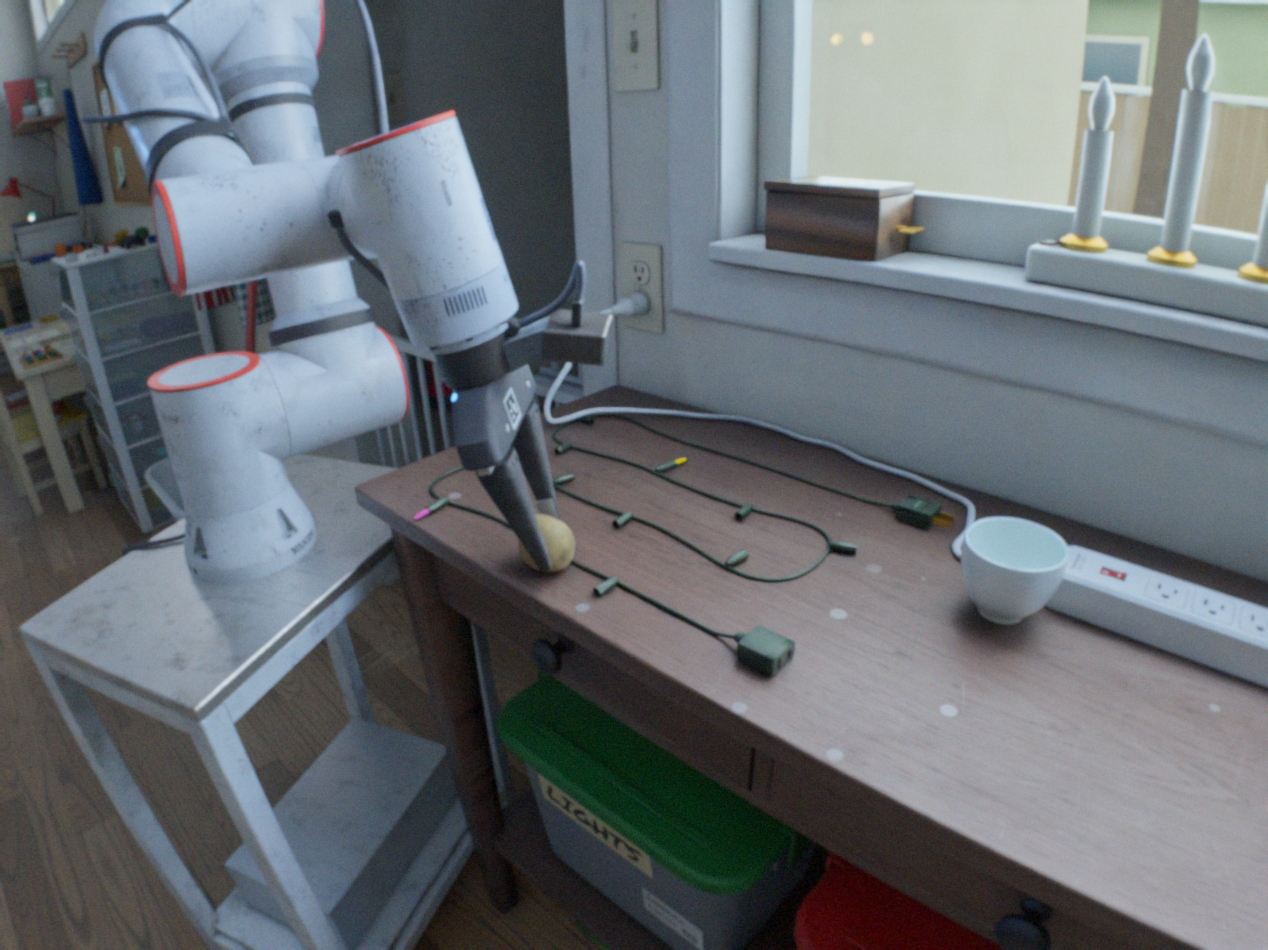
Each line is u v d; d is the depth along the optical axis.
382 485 0.770
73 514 2.318
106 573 0.744
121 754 1.352
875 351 0.759
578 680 0.658
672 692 0.501
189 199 0.428
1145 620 0.493
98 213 3.222
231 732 0.601
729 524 0.680
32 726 1.398
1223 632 0.455
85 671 0.622
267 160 0.704
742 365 0.892
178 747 1.385
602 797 0.765
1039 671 0.482
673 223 0.878
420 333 0.480
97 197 3.012
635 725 0.624
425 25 1.661
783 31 0.772
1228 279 0.517
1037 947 0.365
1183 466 0.590
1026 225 0.679
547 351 0.497
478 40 1.781
